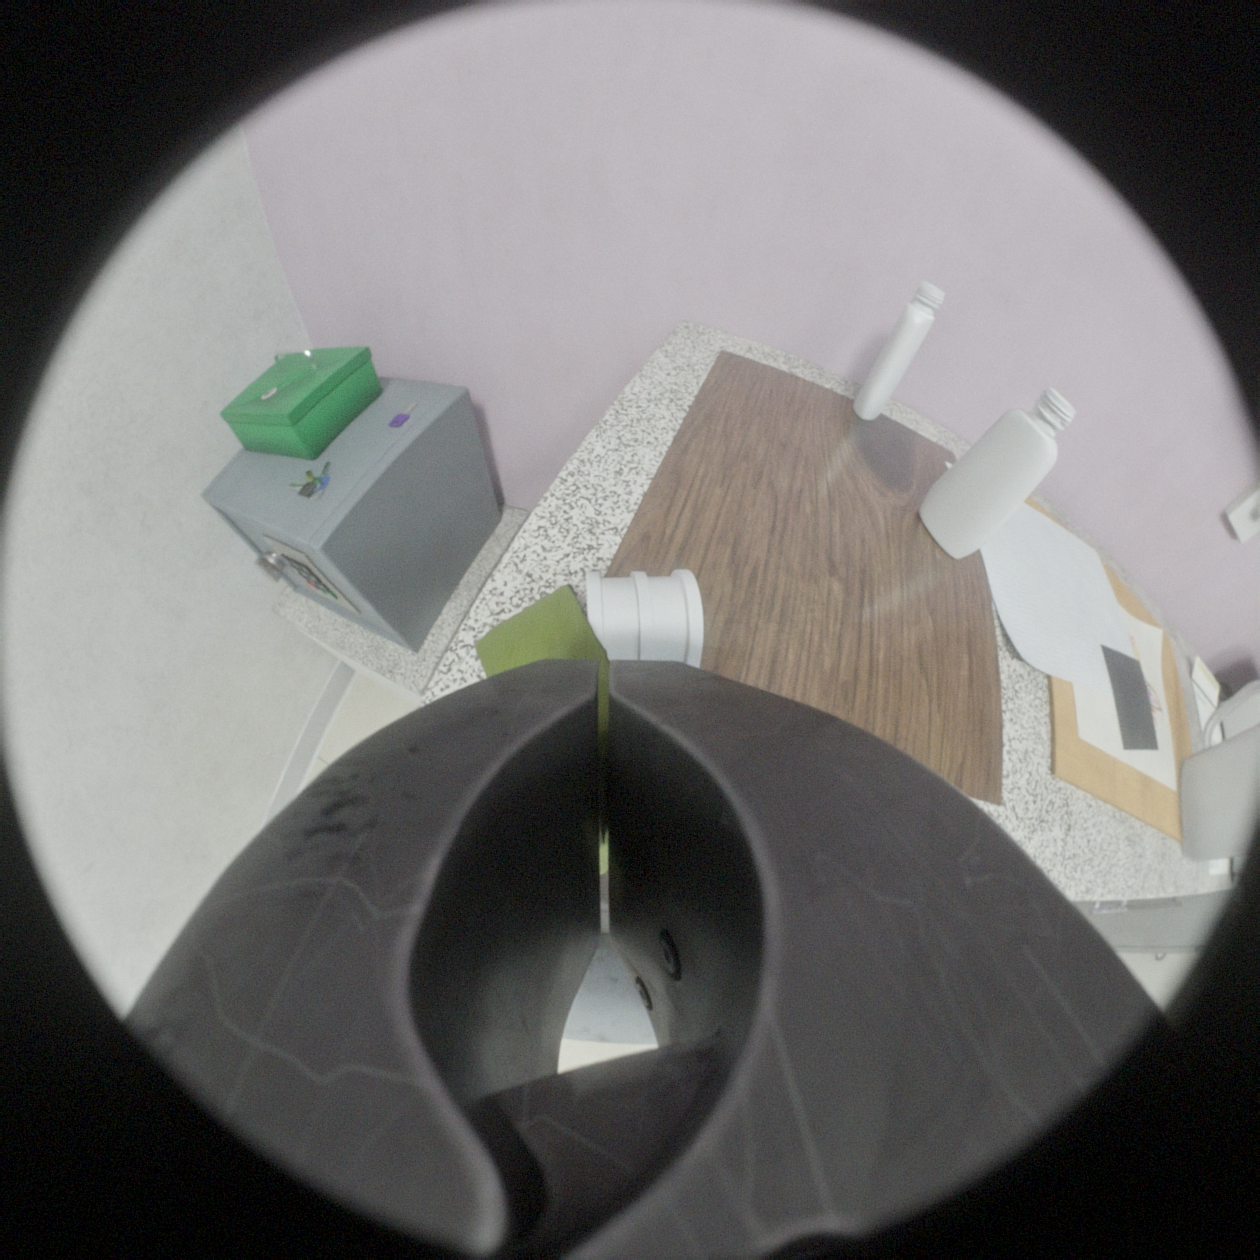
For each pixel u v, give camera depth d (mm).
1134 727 189
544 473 644
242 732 604
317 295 379
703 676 66
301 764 810
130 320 143
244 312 314
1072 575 256
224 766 556
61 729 180
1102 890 131
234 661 559
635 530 208
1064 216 92
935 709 181
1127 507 254
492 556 698
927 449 296
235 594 529
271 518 344
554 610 158
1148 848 142
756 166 189
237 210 184
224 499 352
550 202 258
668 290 326
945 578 224
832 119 127
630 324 374
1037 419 137
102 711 263
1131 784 165
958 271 196
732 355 316
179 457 328
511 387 499
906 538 234
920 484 267
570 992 62
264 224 241
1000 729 179
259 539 437
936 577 223
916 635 200
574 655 137
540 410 525
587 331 395
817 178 181
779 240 246
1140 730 188
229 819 569
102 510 221
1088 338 163
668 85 134
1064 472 285
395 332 440
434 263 335
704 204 235
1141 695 206
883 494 251
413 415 432
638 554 202
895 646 195
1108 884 133
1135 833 150
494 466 664
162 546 347
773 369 314
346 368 367
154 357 211
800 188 195
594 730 57
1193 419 121
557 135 190
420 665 596
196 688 470
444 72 112
